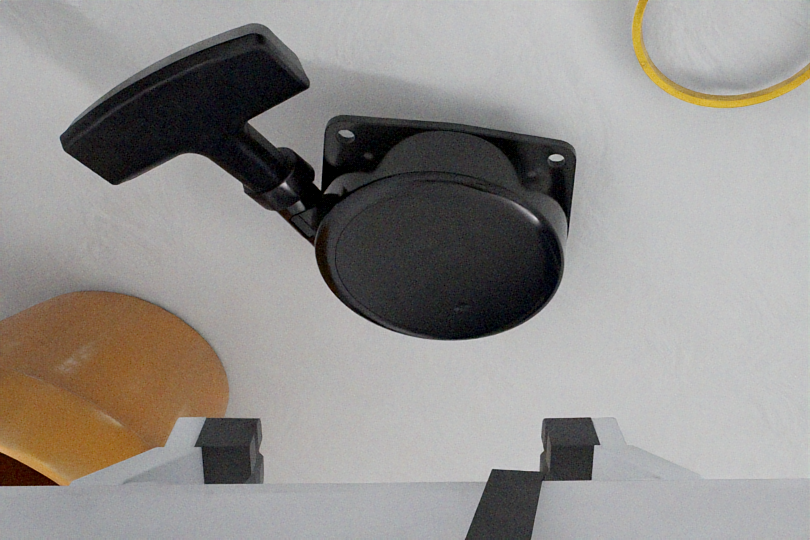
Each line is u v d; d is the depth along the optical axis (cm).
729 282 45.0
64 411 38.2
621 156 42.3
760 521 18.3
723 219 43.5
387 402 50.4
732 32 39.2
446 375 49.2
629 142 42.0
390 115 42.0
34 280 47.8
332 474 53.4
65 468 36.9
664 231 44.1
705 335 46.7
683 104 40.9
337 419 51.3
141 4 40.1
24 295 48.3
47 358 41.1
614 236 44.4
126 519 16.8
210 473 21.4
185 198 44.8
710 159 42.1
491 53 40.3
